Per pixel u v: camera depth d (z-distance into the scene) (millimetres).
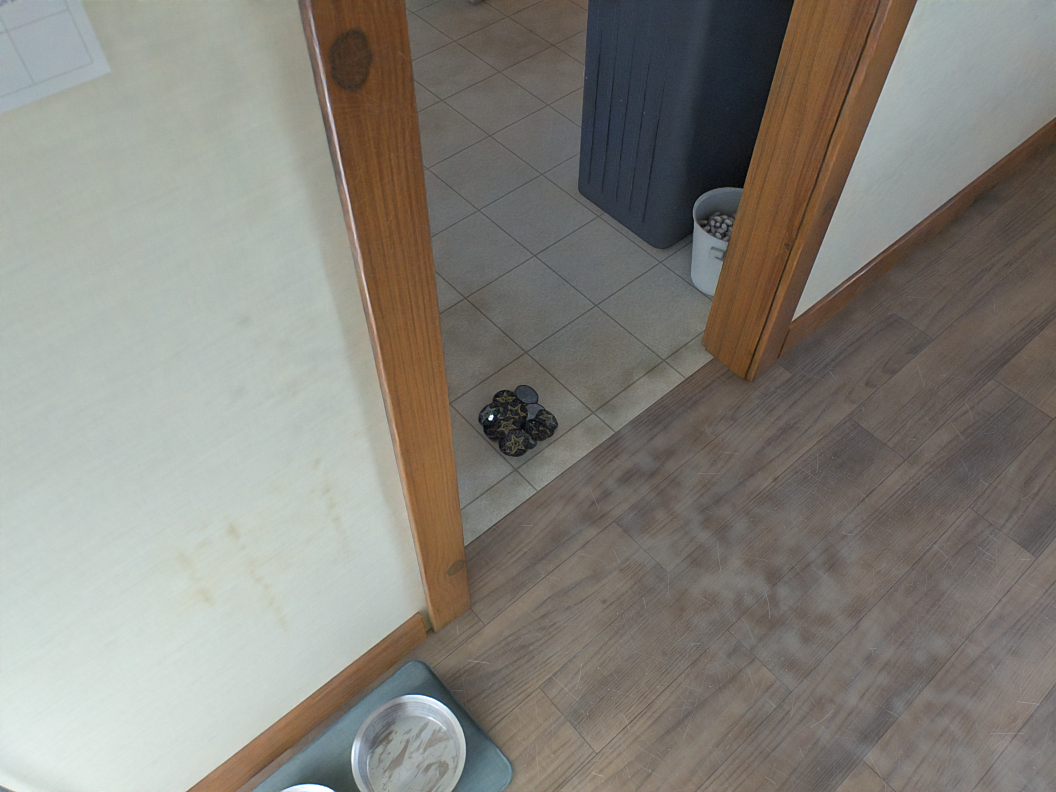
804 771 1455
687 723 1502
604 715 1511
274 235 746
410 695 1470
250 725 1344
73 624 896
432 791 1432
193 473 873
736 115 1998
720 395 1929
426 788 1435
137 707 1084
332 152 720
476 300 2102
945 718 1508
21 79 521
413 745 1476
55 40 520
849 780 1447
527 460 1826
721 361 1981
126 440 781
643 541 1713
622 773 1453
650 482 1794
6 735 938
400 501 1210
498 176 2380
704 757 1469
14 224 584
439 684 1539
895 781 1446
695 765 1461
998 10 1569
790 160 1508
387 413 1030
